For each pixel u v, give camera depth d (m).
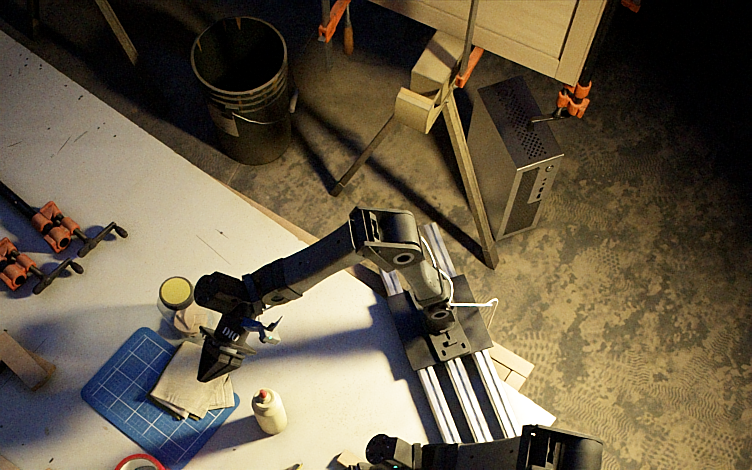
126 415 1.669
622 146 2.705
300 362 1.703
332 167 2.687
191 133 2.725
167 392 1.667
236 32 2.452
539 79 2.780
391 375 1.695
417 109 1.938
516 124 2.269
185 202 1.810
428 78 1.940
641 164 2.686
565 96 1.992
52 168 1.835
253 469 1.640
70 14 2.862
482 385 1.688
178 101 2.760
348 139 2.716
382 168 2.685
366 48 2.818
